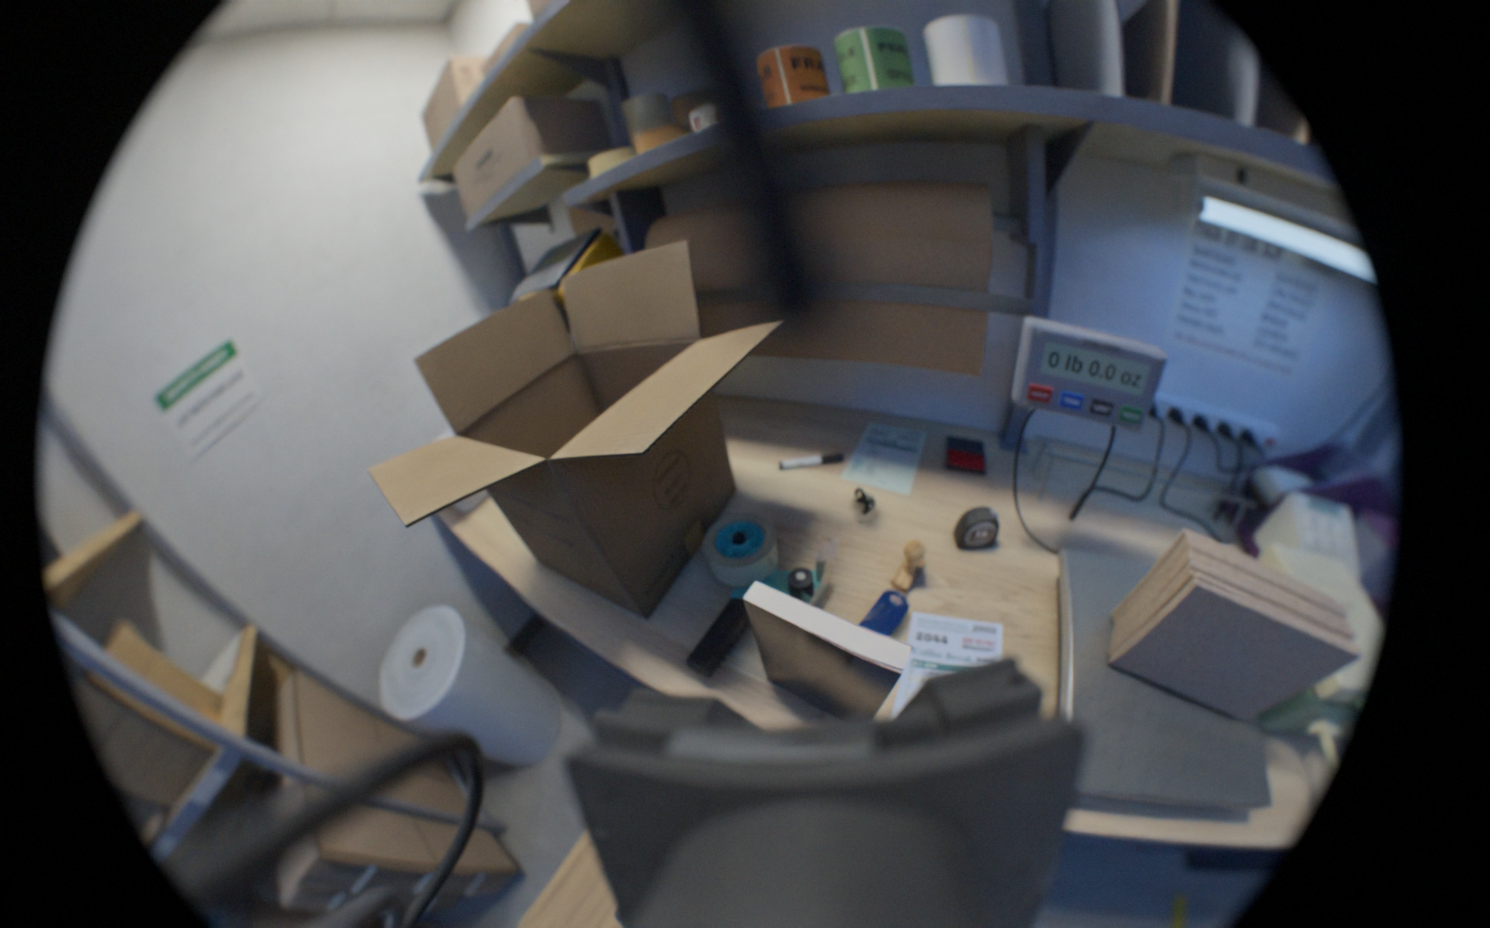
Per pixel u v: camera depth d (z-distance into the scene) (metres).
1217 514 0.280
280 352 0.515
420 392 0.970
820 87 0.298
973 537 0.468
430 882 0.054
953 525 0.533
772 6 0.319
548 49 0.365
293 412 0.589
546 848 0.757
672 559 0.564
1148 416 0.384
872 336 0.516
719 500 0.666
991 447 0.651
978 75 0.184
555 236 0.971
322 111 0.326
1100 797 0.157
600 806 0.053
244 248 0.324
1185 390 0.335
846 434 0.794
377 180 0.589
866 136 0.401
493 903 0.550
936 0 0.204
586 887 0.230
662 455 0.502
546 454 0.670
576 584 0.611
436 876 0.056
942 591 0.450
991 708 0.053
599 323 0.622
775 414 0.922
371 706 0.796
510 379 0.570
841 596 0.493
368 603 0.855
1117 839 0.278
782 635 0.293
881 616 0.451
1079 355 0.267
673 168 0.515
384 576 0.915
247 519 0.478
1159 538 0.344
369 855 0.283
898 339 0.496
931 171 0.442
